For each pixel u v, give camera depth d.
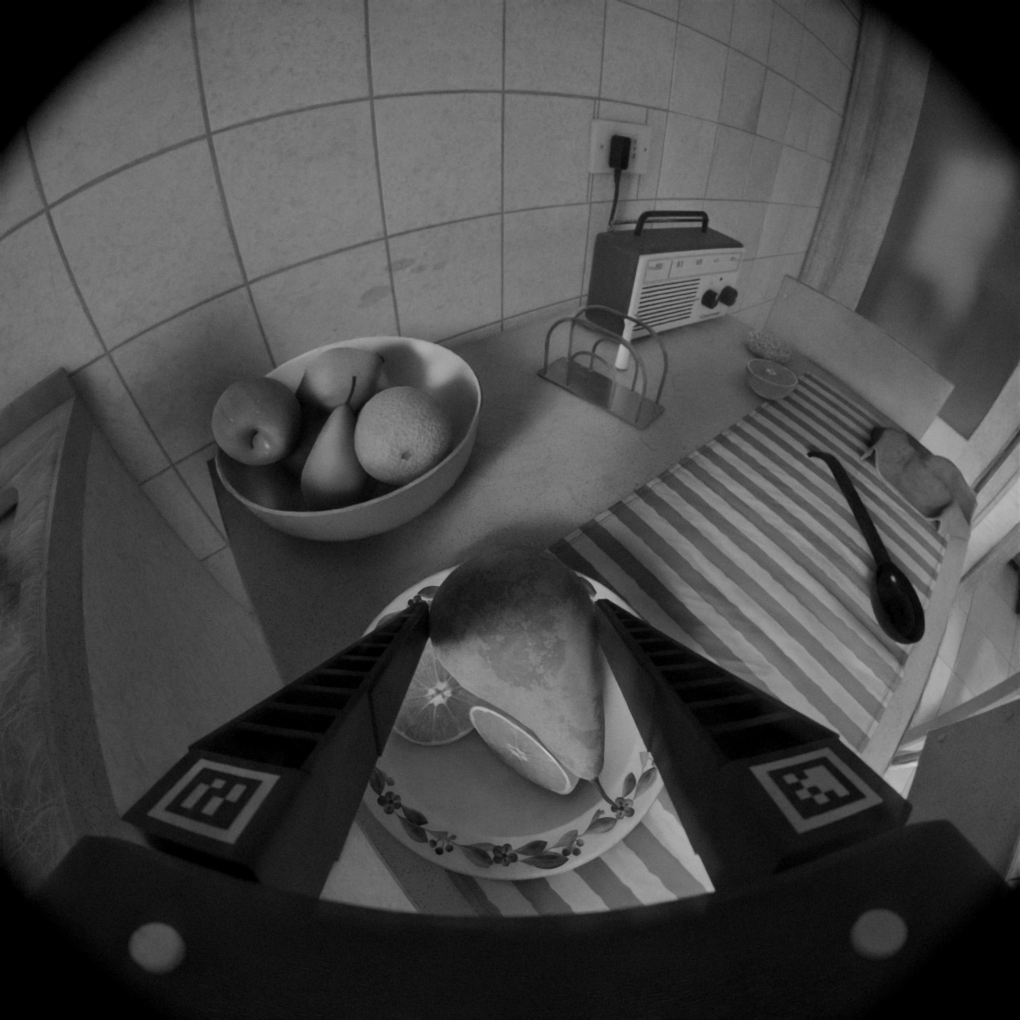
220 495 0.394
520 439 0.444
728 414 0.483
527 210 0.480
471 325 0.556
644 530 0.373
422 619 0.155
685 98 0.458
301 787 0.057
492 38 0.289
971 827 0.172
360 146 0.317
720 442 0.448
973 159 0.489
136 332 0.296
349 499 0.325
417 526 0.374
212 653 0.375
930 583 0.332
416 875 0.208
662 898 0.196
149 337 0.308
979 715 0.250
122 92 0.148
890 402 0.608
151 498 0.405
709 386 0.518
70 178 0.167
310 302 0.401
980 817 0.170
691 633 0.312
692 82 0.439
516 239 0.502
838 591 0.332
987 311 0.697
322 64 0.235
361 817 0.229
